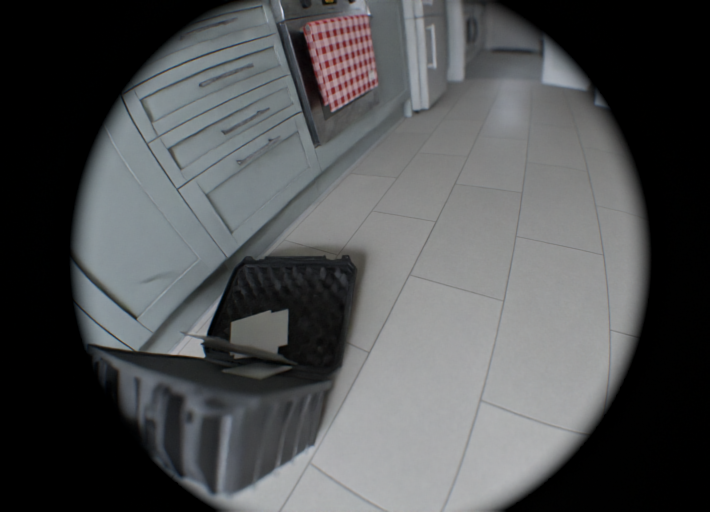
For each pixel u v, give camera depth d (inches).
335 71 37.40
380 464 19.94
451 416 21.53
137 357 19.47
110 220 21.38
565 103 68.63
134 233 23.72
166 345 31.16
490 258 33.11
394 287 32.84
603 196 37.03
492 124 63.51
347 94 41.42
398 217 42.92
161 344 30.52
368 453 20.71
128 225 23.03
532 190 41.36
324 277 32.80
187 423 12.41
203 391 12.17
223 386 14.84
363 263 36.93
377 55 53.57
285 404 16.01
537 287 28.66
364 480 19.26
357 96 44.02
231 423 11.98
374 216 44.42
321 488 19.26
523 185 42.77
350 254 38.79
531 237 34.19
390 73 60.38
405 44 62.73
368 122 56.73
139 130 21.41
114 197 21.24
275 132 36.00
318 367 25.85
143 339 26.17
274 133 35.89
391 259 36.42
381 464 19.92
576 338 23.54
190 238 29.05
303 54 34.23
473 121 66.86
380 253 37.70
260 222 37.74
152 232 25.33
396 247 37.95
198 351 31.41
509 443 18.95
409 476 18.90
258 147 34.22
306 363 26.44
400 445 20.71
